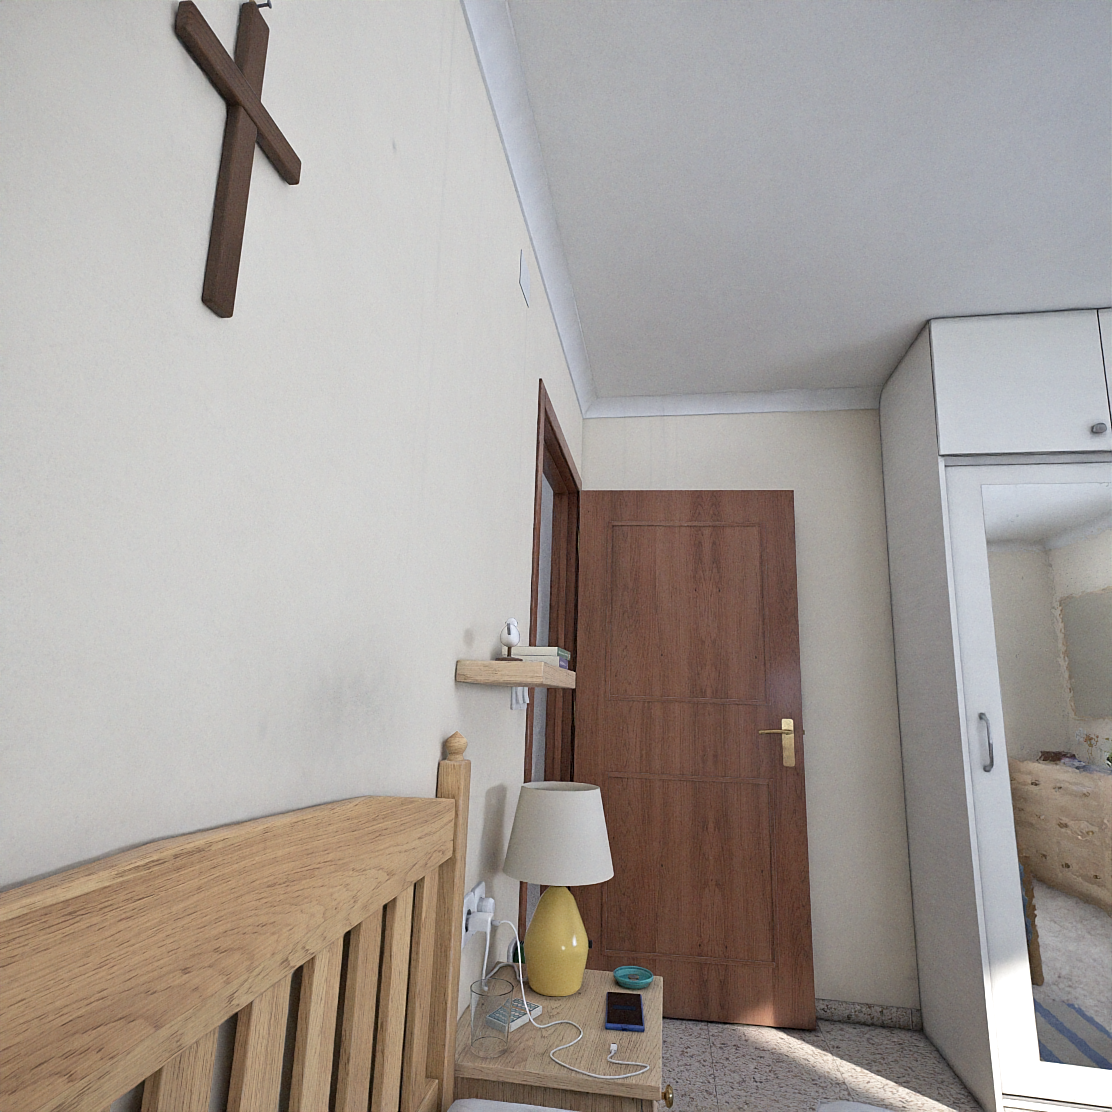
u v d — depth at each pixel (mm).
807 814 2779
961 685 2237
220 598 614
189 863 521
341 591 841
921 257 2150
